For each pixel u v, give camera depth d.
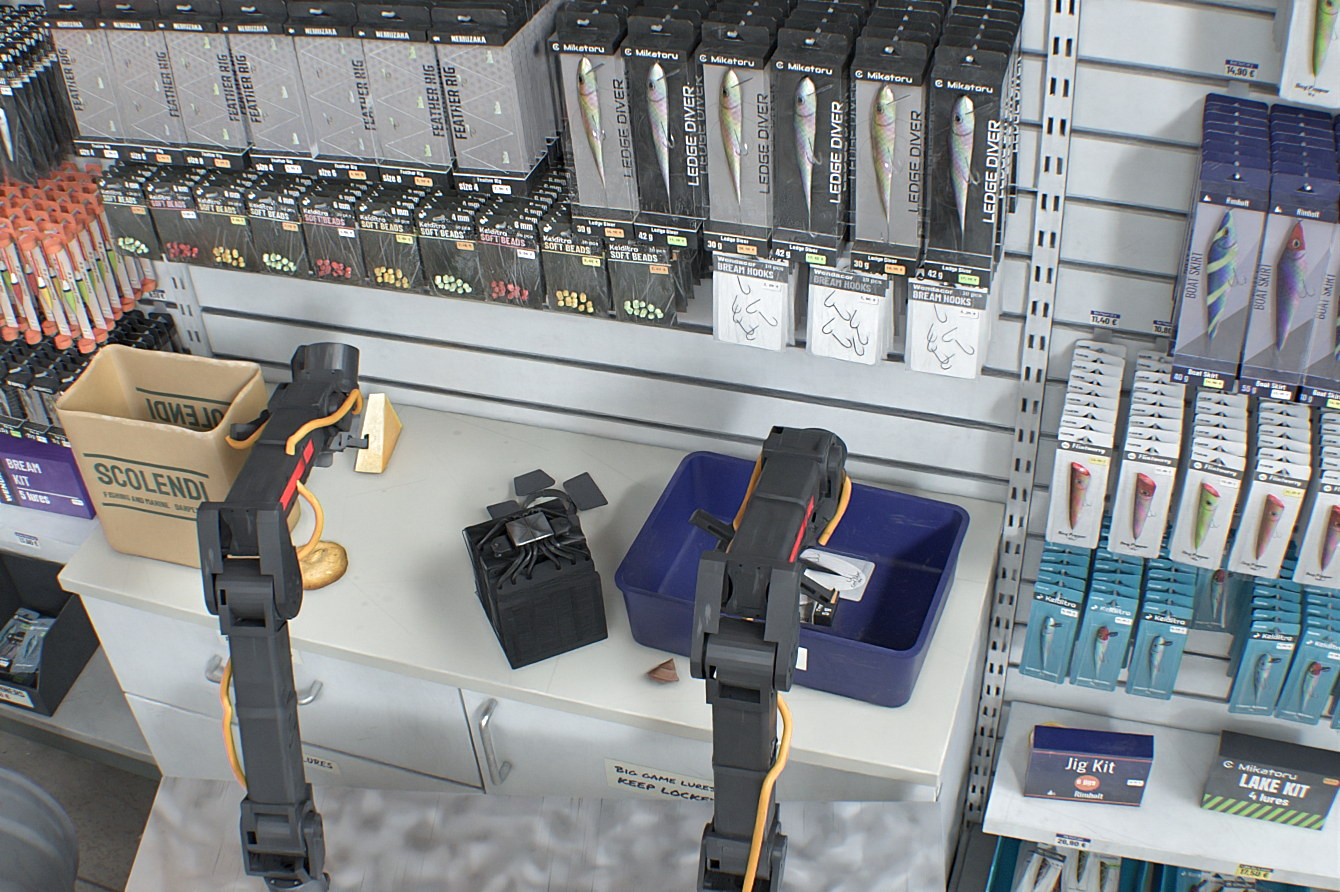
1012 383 1.917
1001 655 2.217
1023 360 1.871
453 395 2.247
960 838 2.643
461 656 1.901
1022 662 1.993
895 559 1.966
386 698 2.004
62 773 2.869
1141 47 1.570
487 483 2.142
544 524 1.828
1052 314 1.828
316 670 2.016
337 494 2.145
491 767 1.953
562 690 1.849
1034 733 2.095
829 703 1.806
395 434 2.216
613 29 1.575
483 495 2.124
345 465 2.192
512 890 1.604
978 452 2.006
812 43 1.506
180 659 2.119
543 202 1.805
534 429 2.224
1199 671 2.131
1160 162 1.651
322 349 1.724
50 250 2.037
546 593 1.825
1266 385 1.569
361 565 2.035
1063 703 2.262
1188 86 1.579
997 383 1.924
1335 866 1.996
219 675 2.047
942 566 1.943
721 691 1.360
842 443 1.617
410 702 1.991
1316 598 1.836
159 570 2.050
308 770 2.200
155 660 2.145
